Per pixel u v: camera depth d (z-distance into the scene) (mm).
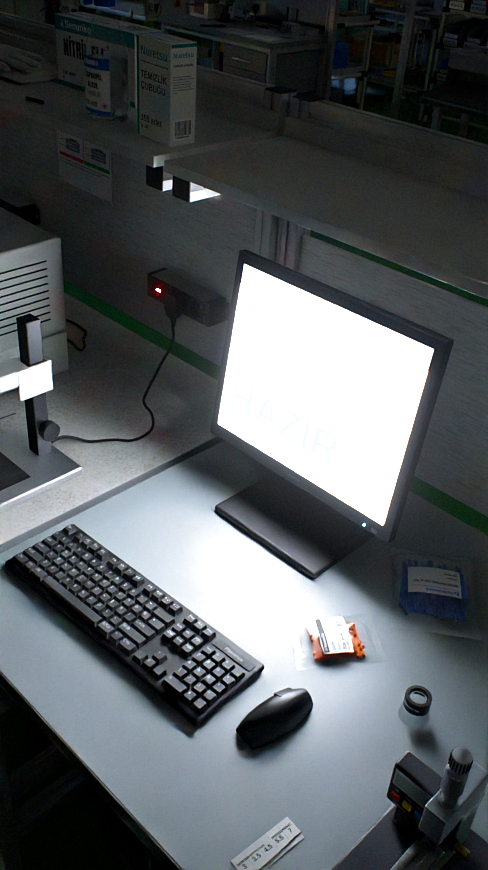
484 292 958
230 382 1473
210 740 1115
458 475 1464
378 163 1315
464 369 1373
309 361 1334
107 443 1666
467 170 1217
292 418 1390
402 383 1221
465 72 4961
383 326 1220
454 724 1161
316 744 1121
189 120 1328
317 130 1376
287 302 1336
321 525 1476
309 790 1064
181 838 1001
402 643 1278
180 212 1735
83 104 1520
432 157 1257
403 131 1276
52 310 1763
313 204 1141
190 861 978
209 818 1024
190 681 1165
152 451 1653
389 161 1300
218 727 1133
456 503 2984
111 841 1827
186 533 1457
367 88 8758
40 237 1693
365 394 1272
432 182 1259
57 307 1769
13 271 1652
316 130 1378
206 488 1566
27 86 1609
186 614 1281
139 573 1348
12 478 1519
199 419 1759
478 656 1266
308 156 1332
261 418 1441
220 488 1569
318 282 1295
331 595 1354
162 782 1060
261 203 1155
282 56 5579
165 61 1265
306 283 1300
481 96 4867
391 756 1113
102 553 1369
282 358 1373
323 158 1328
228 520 1493
